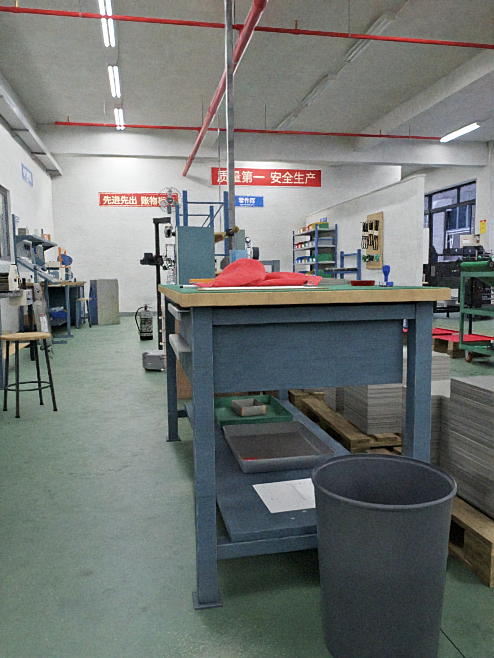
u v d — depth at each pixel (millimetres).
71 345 6868
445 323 9175
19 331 7821
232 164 4907
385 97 8566
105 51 6681
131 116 9391
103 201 11512
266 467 1832
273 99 8588
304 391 3314
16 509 1999
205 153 10402
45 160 9835
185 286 1686
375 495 1366
